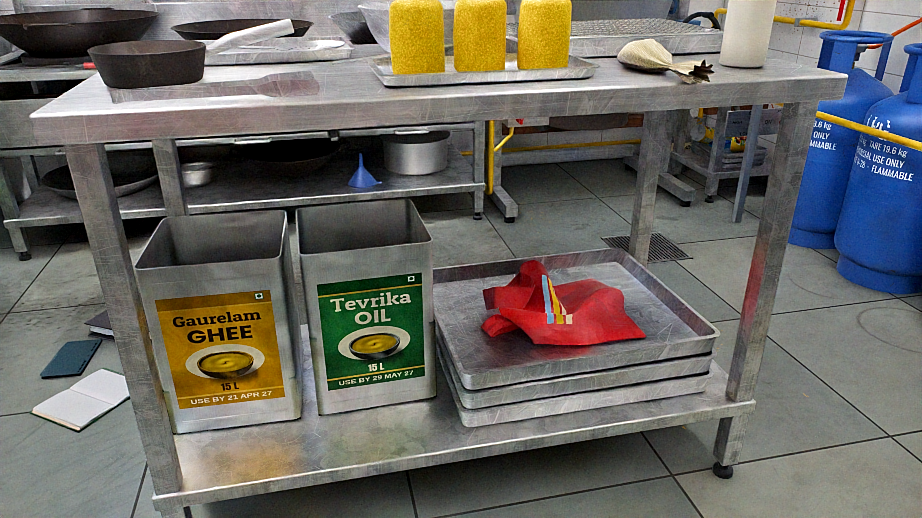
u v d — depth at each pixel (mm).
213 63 1119
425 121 909
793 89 1018
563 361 1211
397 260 1178
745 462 1442
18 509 1329
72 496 1360
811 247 2466
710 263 2352
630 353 1253
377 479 1399
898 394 1660
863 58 2519
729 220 2723
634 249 1674
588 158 3207
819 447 1485
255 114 855
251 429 1243
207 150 3041
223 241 1332
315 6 2860
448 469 1425
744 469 1423
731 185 3124
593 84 964
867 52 2499
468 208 2859
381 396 1290
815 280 2229
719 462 1390
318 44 1275
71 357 1807
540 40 993
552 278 1601
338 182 2685
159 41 1042
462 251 2453
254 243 1346
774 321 1986
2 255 2434
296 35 2448
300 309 2061
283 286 1154
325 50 1149
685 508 1324
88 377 1722
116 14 2620
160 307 1117
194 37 2333
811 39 2767
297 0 2812
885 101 2054
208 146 3035
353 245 1399
